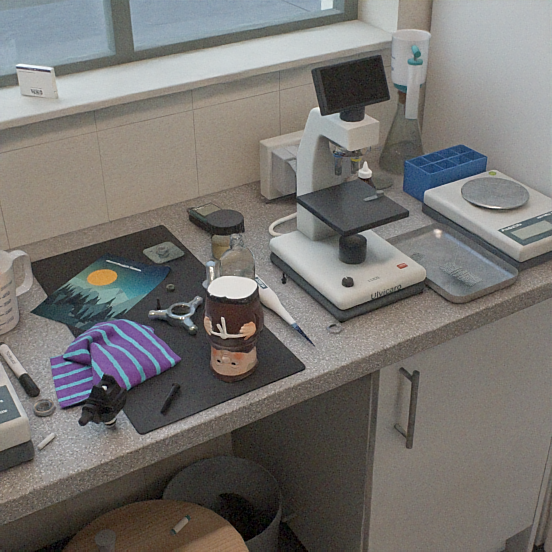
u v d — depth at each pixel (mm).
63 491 1081
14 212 1543
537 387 1665
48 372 1253
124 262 1512
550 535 1968
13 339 1324
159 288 1438
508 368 1576
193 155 1689
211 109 1662
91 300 1409
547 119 1609
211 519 1375
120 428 1147
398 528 1635
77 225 1624
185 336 1320
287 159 1619
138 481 2034
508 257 1478
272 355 1276
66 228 1615
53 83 1499
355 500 1596
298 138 1676
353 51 1746
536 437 1757
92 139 1558
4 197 1520
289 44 1768
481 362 1520
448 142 1885
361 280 1364
